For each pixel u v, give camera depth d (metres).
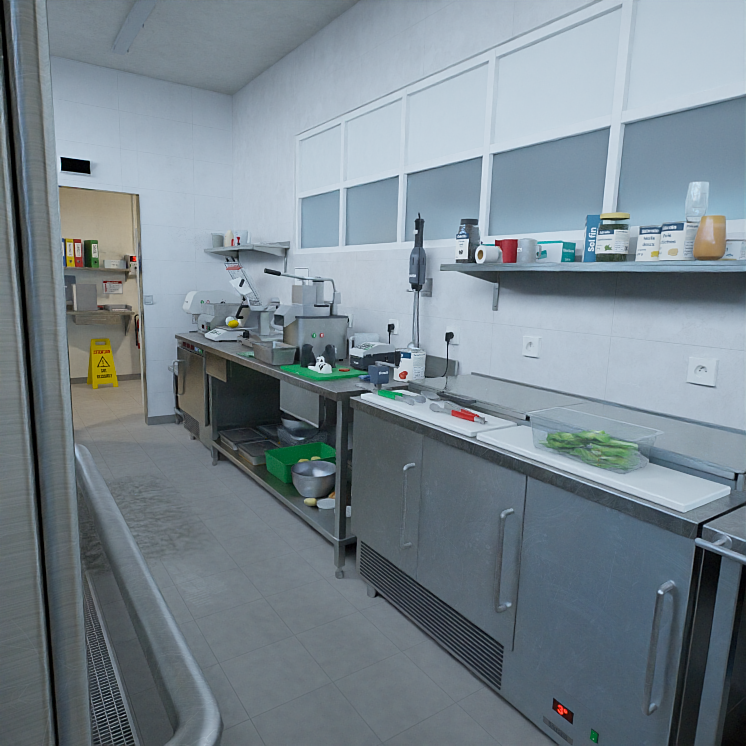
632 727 1.309
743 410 1.696
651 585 1.245
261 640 2.099
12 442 0.177
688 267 1.534
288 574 2.573
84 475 0.663
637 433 1.611
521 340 2.402
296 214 4.135
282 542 2.883
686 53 1.805
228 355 3.439
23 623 0.187
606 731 1.411
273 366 2.976
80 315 6.299
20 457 0.178
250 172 4.755
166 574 2.539
